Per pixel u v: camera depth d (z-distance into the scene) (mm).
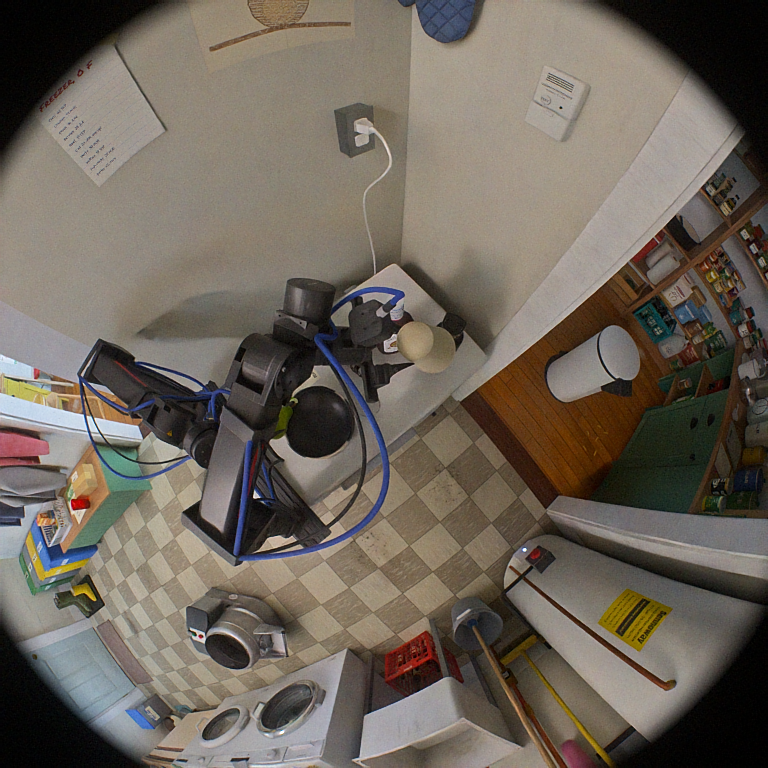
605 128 204
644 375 1645
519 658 1003
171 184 314
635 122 156
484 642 975
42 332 273
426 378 814
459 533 1455
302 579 1403
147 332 523
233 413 273
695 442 836
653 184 200
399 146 563
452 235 729
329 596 1375
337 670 1043
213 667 1177
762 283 526
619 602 541
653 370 1652
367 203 698
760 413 547
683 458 861
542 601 895
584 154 271
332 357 305
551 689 611
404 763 484
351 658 1187
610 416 1582
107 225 274
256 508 373
